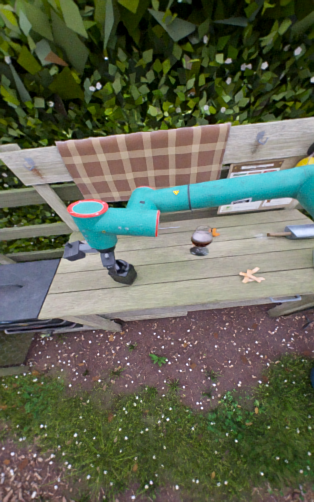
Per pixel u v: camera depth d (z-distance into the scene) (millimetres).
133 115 771
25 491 821
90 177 663
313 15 506
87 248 467
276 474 798
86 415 1001
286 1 514
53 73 608
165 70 670
